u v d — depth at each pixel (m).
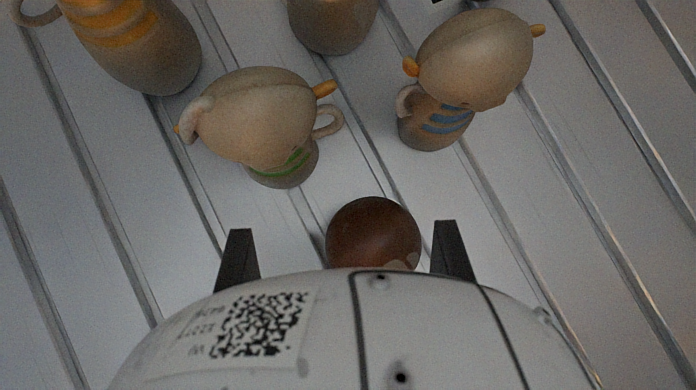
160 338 0.063
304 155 0.273
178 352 0.057
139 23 0.249
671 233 0.332
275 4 0.350
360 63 0.345
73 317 0.312
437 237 0.093
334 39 0.301
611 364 0.317
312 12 0.276
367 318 0.056
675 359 0.331
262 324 0.056
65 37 0.342
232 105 0.190
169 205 0.325
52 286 0.315
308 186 0.330
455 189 0.333
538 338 0.060
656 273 0.328
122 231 0.334
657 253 0.330
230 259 0.087
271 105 0.192
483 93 0.207
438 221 0.094
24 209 0.322
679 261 0.329
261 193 0.328
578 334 0.320
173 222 0.324
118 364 0.309
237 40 0.345
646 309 0.336
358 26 0.296
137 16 0.244
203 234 0.323
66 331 0.311
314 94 0.210
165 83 0.299
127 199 0.325
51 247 0.319
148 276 0.318
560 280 0.325
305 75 0.342
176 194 0.327
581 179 0.336
